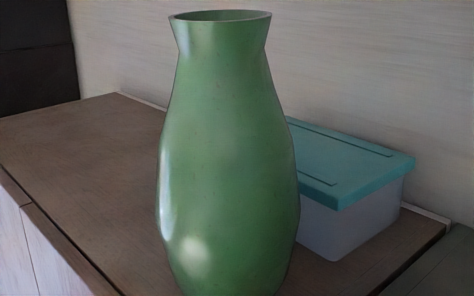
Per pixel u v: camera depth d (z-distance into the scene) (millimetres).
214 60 299
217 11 351
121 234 487
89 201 556
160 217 340
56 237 487
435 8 455
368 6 511
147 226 500
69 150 709
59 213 531
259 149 308
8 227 643
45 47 1126
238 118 303
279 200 323
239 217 310
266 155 311
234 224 311
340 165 454
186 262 331
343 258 438
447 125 475
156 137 751
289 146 332
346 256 440
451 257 432
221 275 326
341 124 580
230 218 310
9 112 1103
